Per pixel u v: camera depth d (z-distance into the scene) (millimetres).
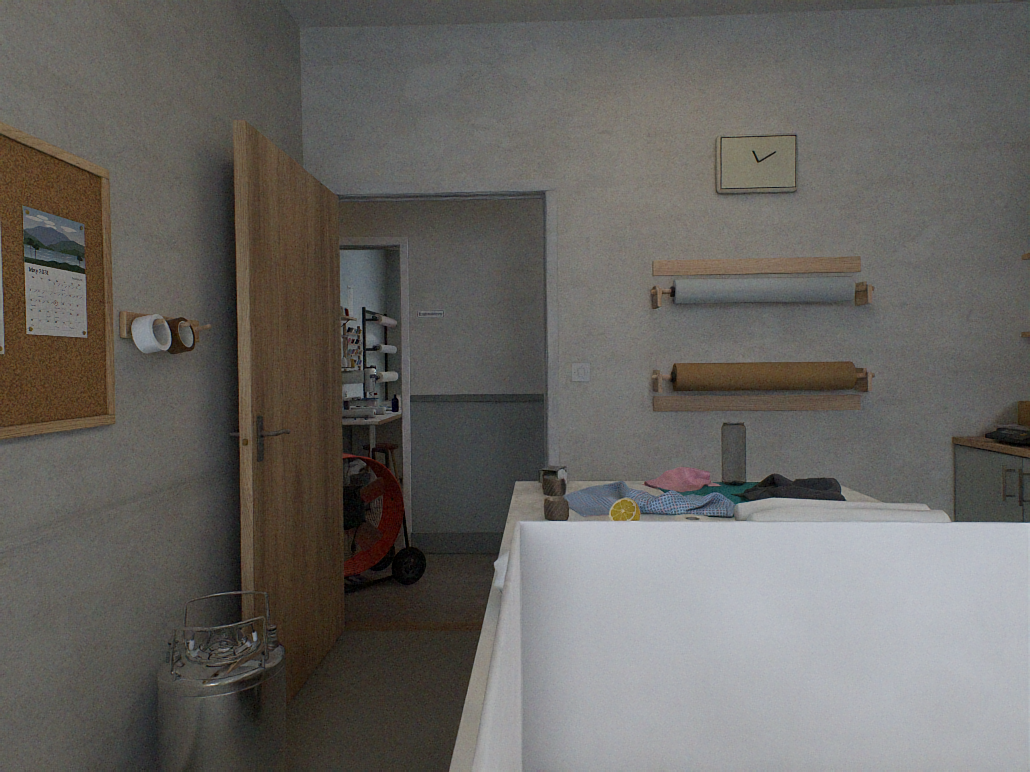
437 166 3174
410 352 4523
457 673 2774
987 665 512
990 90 3075
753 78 3112
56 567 1573
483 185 3153
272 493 2380
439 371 4518
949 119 3083
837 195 3107
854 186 3104
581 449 3173
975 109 3078
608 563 521
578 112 3145
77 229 1631
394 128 3178
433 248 4504
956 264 3094
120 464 1805
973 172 3084
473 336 4505
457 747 615
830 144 3105
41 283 1514
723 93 3118
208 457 2271
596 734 524
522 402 4501
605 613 522
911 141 3091
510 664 356
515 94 3154
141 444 1898
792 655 517
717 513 1503
